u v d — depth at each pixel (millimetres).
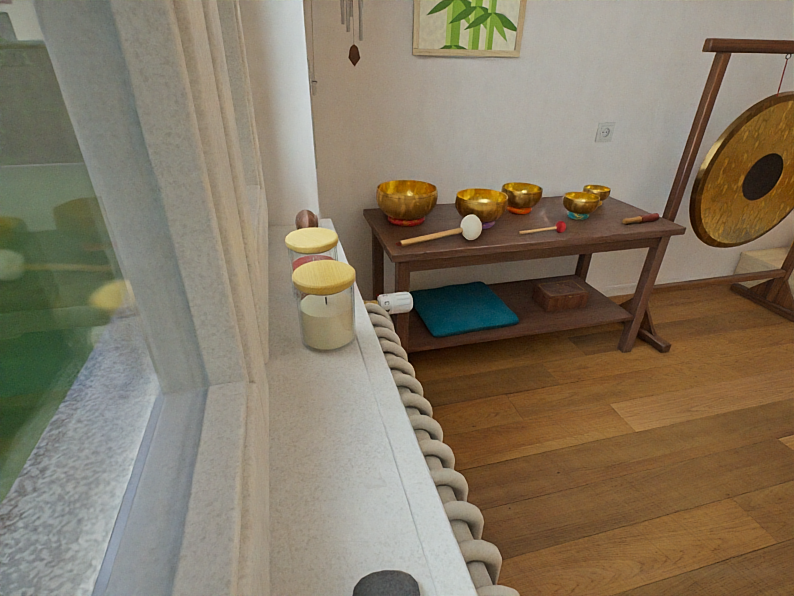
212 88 275
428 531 351
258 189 782
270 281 738
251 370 332
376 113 1702
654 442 1538
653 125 2041
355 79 1625
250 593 205
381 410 472
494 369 1888
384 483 390
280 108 869
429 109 1746
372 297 2103
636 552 1192
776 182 1966
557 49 1760
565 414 1653
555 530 1245
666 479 1401
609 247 1691
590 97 1895
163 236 268
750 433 1580
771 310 2356
